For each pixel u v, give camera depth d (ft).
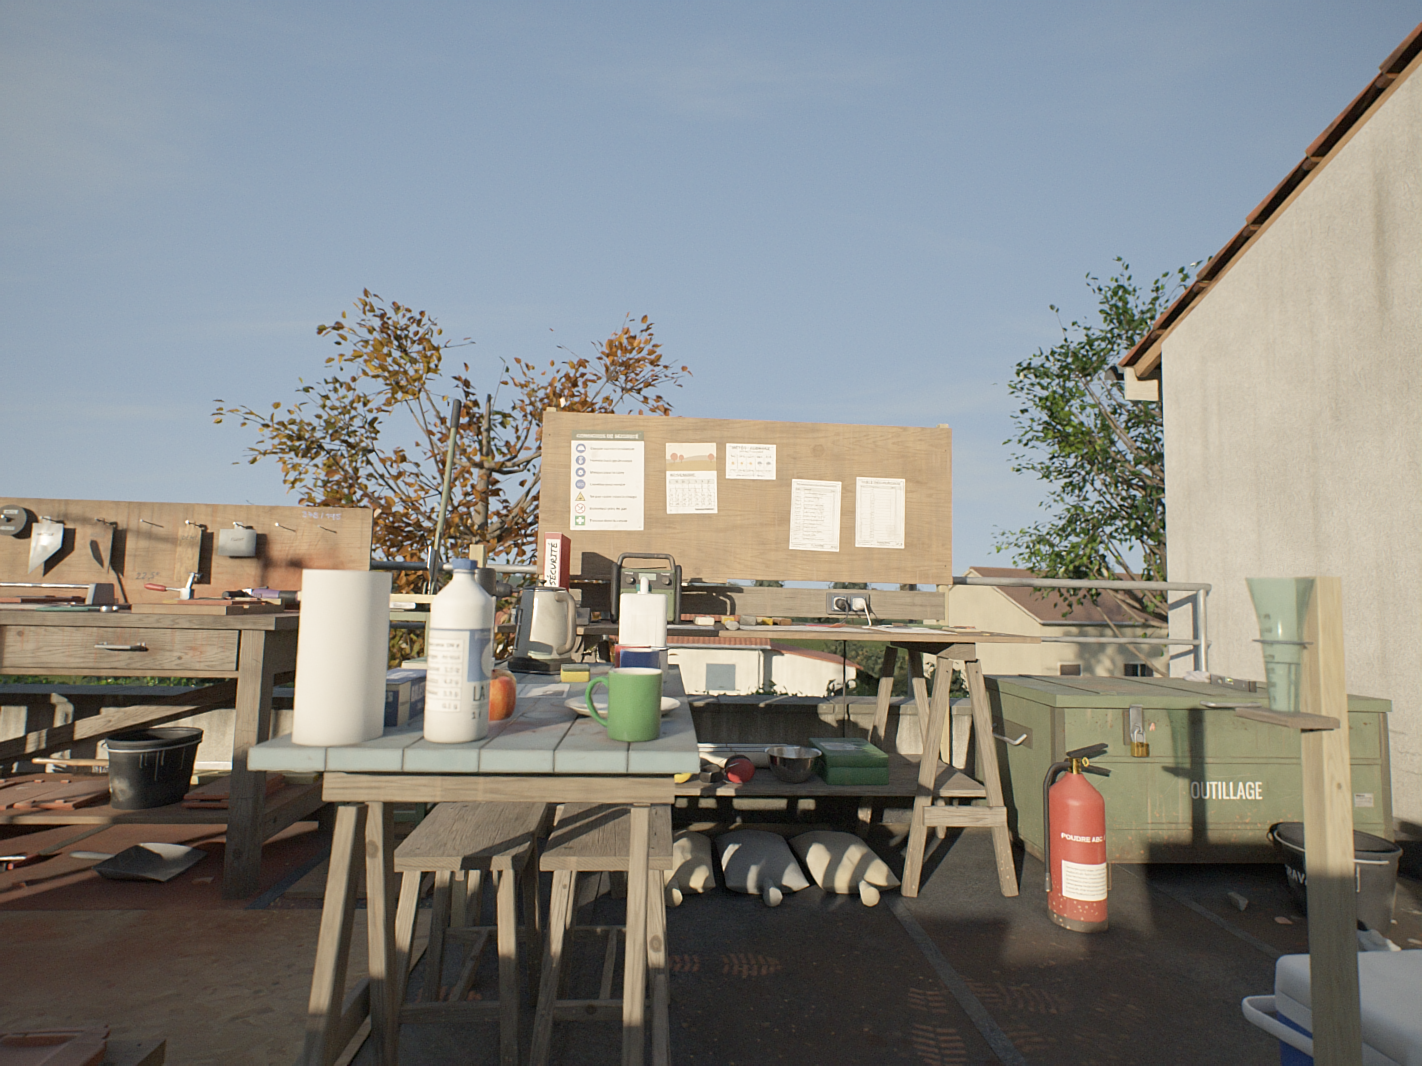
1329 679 3.347
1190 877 7.965
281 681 9.019
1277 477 10.102
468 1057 4.598
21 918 6.267
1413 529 8.247
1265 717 3.350
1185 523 11.860
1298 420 9.793
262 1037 4.701
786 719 9.643
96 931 6.068
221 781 7.755
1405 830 8.210
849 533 9.594
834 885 7.188
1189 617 11.708
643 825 3.323
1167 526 12.283
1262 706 7.610
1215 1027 5.128
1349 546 9.011
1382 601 8.578
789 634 7.165
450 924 6.418
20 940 5.886
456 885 6.356
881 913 6.857
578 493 9.372
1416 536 8.212
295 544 9.145
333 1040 3.080
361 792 3.360
